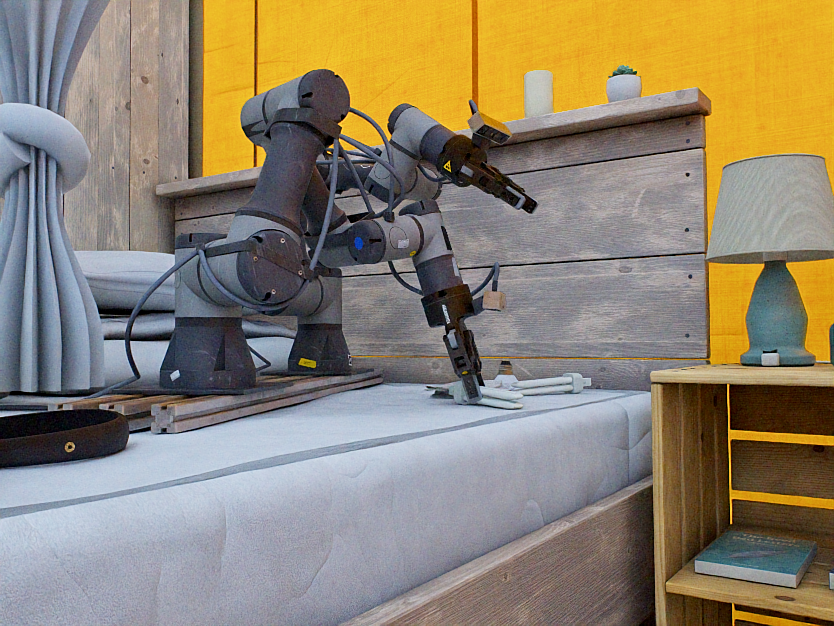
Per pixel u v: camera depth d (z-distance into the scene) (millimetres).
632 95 1472
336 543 634
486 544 836
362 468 677
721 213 1251
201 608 518
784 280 1231
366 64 2011
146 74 2227
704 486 1244
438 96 1887
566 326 1575
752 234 1190
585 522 979
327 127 1009
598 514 1016
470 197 1708
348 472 661
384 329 1831
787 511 1335
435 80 1893
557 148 1595
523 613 830
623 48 1627
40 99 1136
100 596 457
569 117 1512
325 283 1515
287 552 587
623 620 1082
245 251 924
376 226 1080
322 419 965
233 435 794
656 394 1074
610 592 1044
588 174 1556
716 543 1178
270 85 2198
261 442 737
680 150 1460
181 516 512
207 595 522
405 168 1323
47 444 616
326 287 1513
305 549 603
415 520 728
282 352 1771
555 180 1596
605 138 1538
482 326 1684
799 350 1216
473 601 744
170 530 502
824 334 1405
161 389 991
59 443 622
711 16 1529
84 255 1487
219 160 2309
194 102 2377
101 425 659
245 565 550
